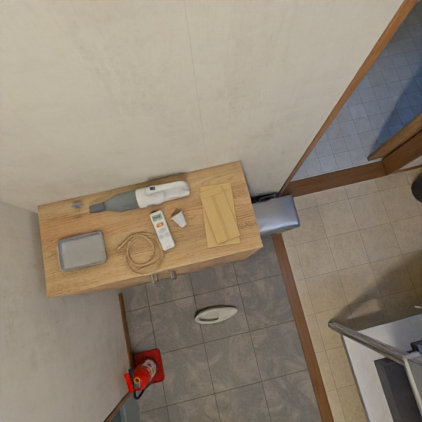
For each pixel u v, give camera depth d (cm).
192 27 50.1
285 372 181.1
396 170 197.8
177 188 107.7
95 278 105.6
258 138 99.4
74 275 105.9
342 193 204.8
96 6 42.7
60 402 105.9
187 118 77.1
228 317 183.4
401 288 191.2
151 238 108.5
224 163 114.2
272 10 50.6
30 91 55.5
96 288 116.5
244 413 176.5
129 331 186.7
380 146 191.1
